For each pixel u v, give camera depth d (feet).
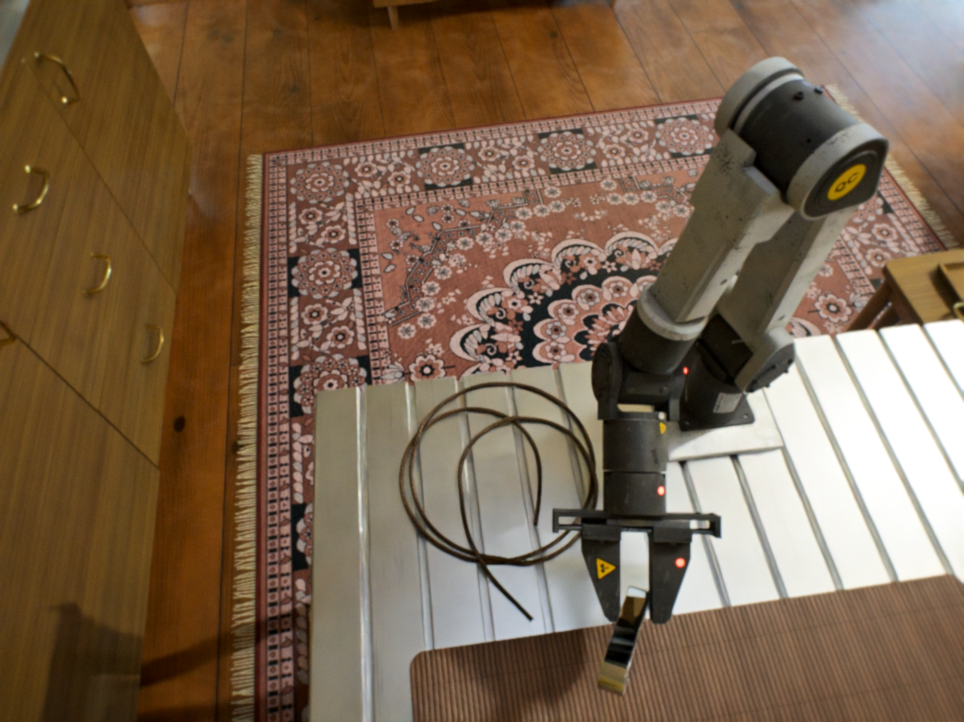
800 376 2.680
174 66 8.225
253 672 4.399
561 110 7.624
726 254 1.504
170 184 5.817
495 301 6.077
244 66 8.198
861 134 1.238
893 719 1.959
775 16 8.654
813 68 8.014
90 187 4.302
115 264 4.501
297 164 7.149
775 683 2.019
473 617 2.150
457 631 2.127
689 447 2.435
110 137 4.720
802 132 1.288
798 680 2.022
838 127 1.261
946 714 1.963
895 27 8.488
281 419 5.435
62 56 4.177
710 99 7.676
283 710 4.261
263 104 7.770
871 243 6.407
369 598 2.225
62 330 3.709
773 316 1.905
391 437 2.512
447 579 2.218
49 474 3.377
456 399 2.599
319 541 2.295
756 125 1.358
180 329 5.979
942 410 2.540
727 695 2.003
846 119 1.274
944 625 2.102
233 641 4.515
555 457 2.457
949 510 2.321
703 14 8.697
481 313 6.004
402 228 6.601
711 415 2.416
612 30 8.514
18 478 3.123
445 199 6.818
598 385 1.991
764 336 1.988
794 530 2.292
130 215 4.869
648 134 7.340
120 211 4.706
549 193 6.845
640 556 2.251
